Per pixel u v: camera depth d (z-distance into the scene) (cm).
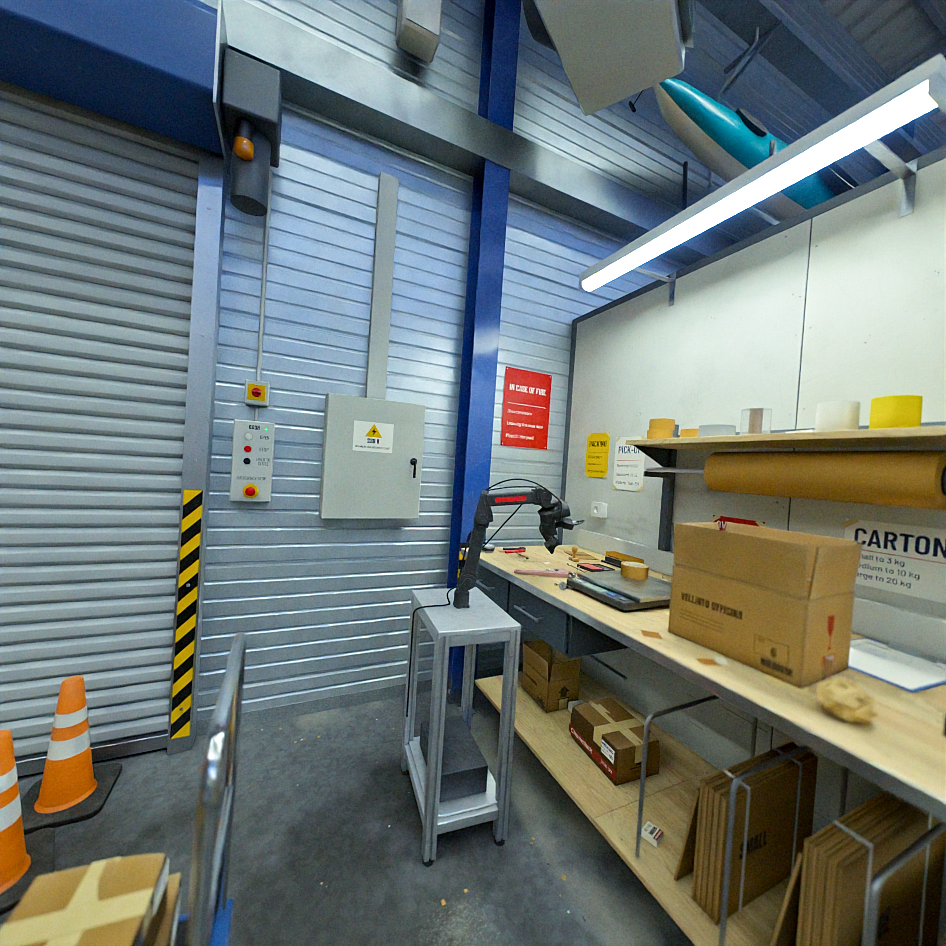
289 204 195.9
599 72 198.0
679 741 179.3
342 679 216.1
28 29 127.6
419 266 224.9
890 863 78.3
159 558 174.4
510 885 129.6
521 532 261.2
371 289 214.7
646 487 209.3
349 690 218.0
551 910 123.0
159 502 173.5
